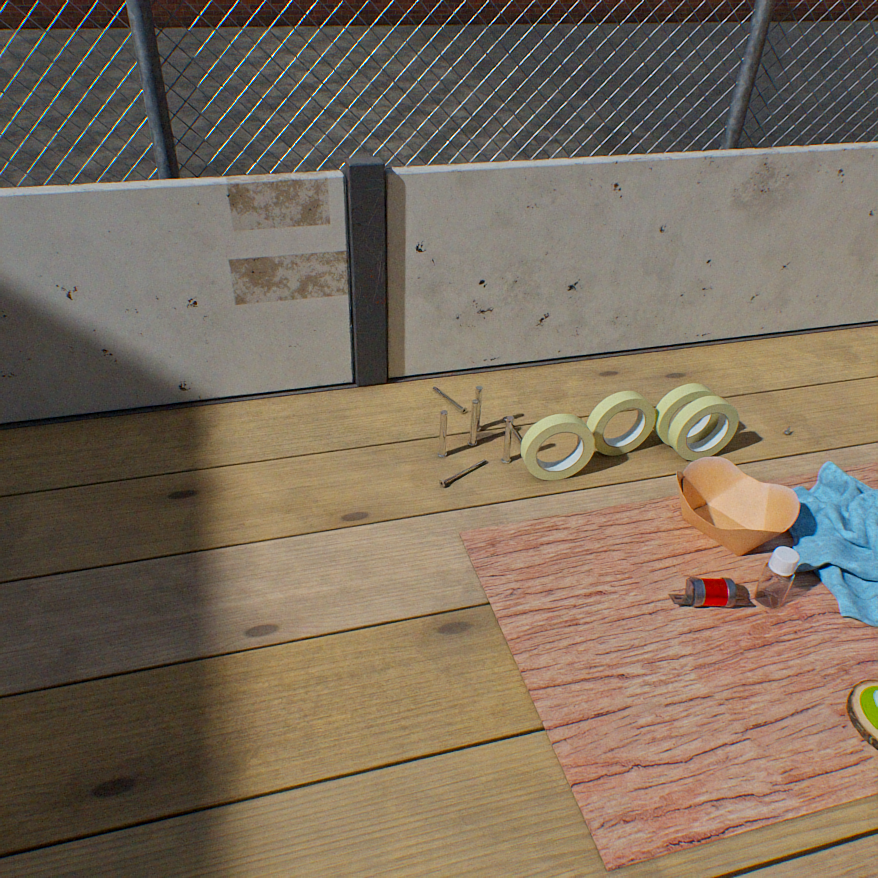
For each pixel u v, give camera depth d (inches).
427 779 31.53
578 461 47.53
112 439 50.53
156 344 50.85
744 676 36.01
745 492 44.97
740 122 99.60
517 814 30.42
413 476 48.07
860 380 59.21
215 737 32.88
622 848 29.32
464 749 32.70
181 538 42.97
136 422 52.21
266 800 30.64
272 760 32.07
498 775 31.75
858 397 57.13
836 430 53.44
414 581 40.67
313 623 38.17
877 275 64.14
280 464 48.75
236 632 37.59
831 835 30.02
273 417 53.10
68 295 47.41
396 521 44.54
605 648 37.16
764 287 61.69
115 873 28.23
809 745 33.12
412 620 38.46
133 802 30.46
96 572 40.66
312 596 39.63
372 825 29.92
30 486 46.38
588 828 30.02
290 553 42.18
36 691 34.84
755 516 44.35
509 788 31.30
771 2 91.37
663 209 54.95
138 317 49.42
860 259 62.61
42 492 45.94
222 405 54.19
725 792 31.27
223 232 47.63
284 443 50.62
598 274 56.77
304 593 39.79
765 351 62.71
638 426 50.11
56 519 44.01
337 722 33.62
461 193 50.22
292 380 55.23
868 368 60.79
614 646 37.28
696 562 42.18
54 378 50.37
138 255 47.09
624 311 59.42
